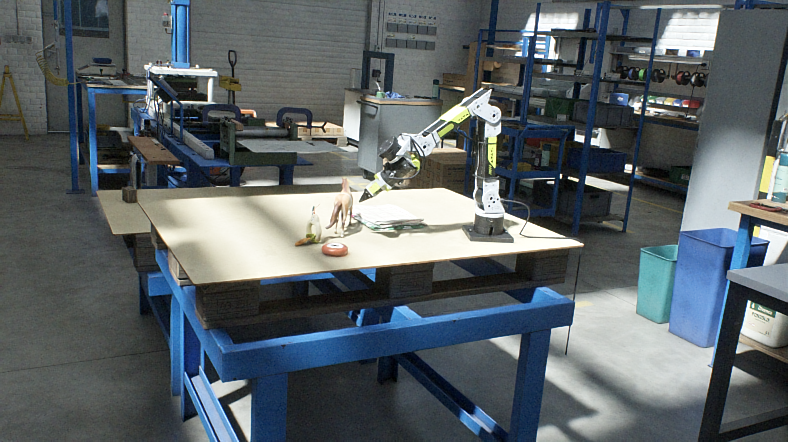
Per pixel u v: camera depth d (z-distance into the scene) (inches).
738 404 121.70
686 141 312.44
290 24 389.61
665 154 323.00
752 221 126.95
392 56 358.46
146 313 141.28
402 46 425.89
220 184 203.76
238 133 139.03
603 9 210.11
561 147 219.88
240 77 383.20
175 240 76.79
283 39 389.54
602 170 230.57
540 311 81.62
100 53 358.40
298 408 109.56
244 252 74.45
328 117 413.38
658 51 316.55
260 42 384.08
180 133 159.00
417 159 80.81
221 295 68.21
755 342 129.20
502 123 229.30
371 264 73.66
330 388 116.58
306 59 398.74
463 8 440.85
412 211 98.36
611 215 240.54
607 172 232.03
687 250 145.68
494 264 96.43
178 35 211.48
